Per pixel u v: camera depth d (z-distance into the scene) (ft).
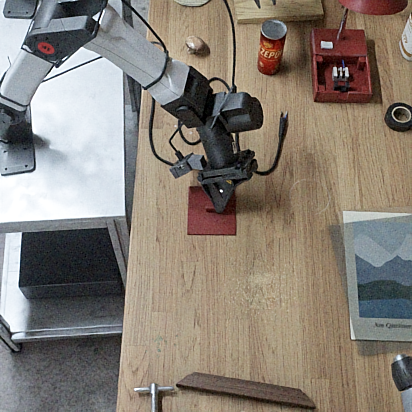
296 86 4.745
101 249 6.377
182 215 4.258
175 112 3.740
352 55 4.742
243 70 4.805
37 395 6.548
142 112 4.624
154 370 3.798
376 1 3.683
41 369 6.666
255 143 4.517
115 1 5.028
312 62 4.760
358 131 4.573
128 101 8.202
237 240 4.181
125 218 4.236
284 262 4.116
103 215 4.192
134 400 3.719
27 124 4.405
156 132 4.549
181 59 4.845
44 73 3.692
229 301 3.994
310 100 4.689
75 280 6.228
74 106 4.576
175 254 4.132
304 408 3.710
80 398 6.540
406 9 5.002
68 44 3.314
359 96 4.611
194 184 4.364
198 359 3.830
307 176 4.403
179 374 3.789
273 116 4.622
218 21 5.018
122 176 4.325
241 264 4.106
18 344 6.624
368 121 4.613
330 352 3.859
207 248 4.153
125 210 4.230
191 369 3.803
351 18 5.049
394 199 4.331
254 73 4.794
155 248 4.149
